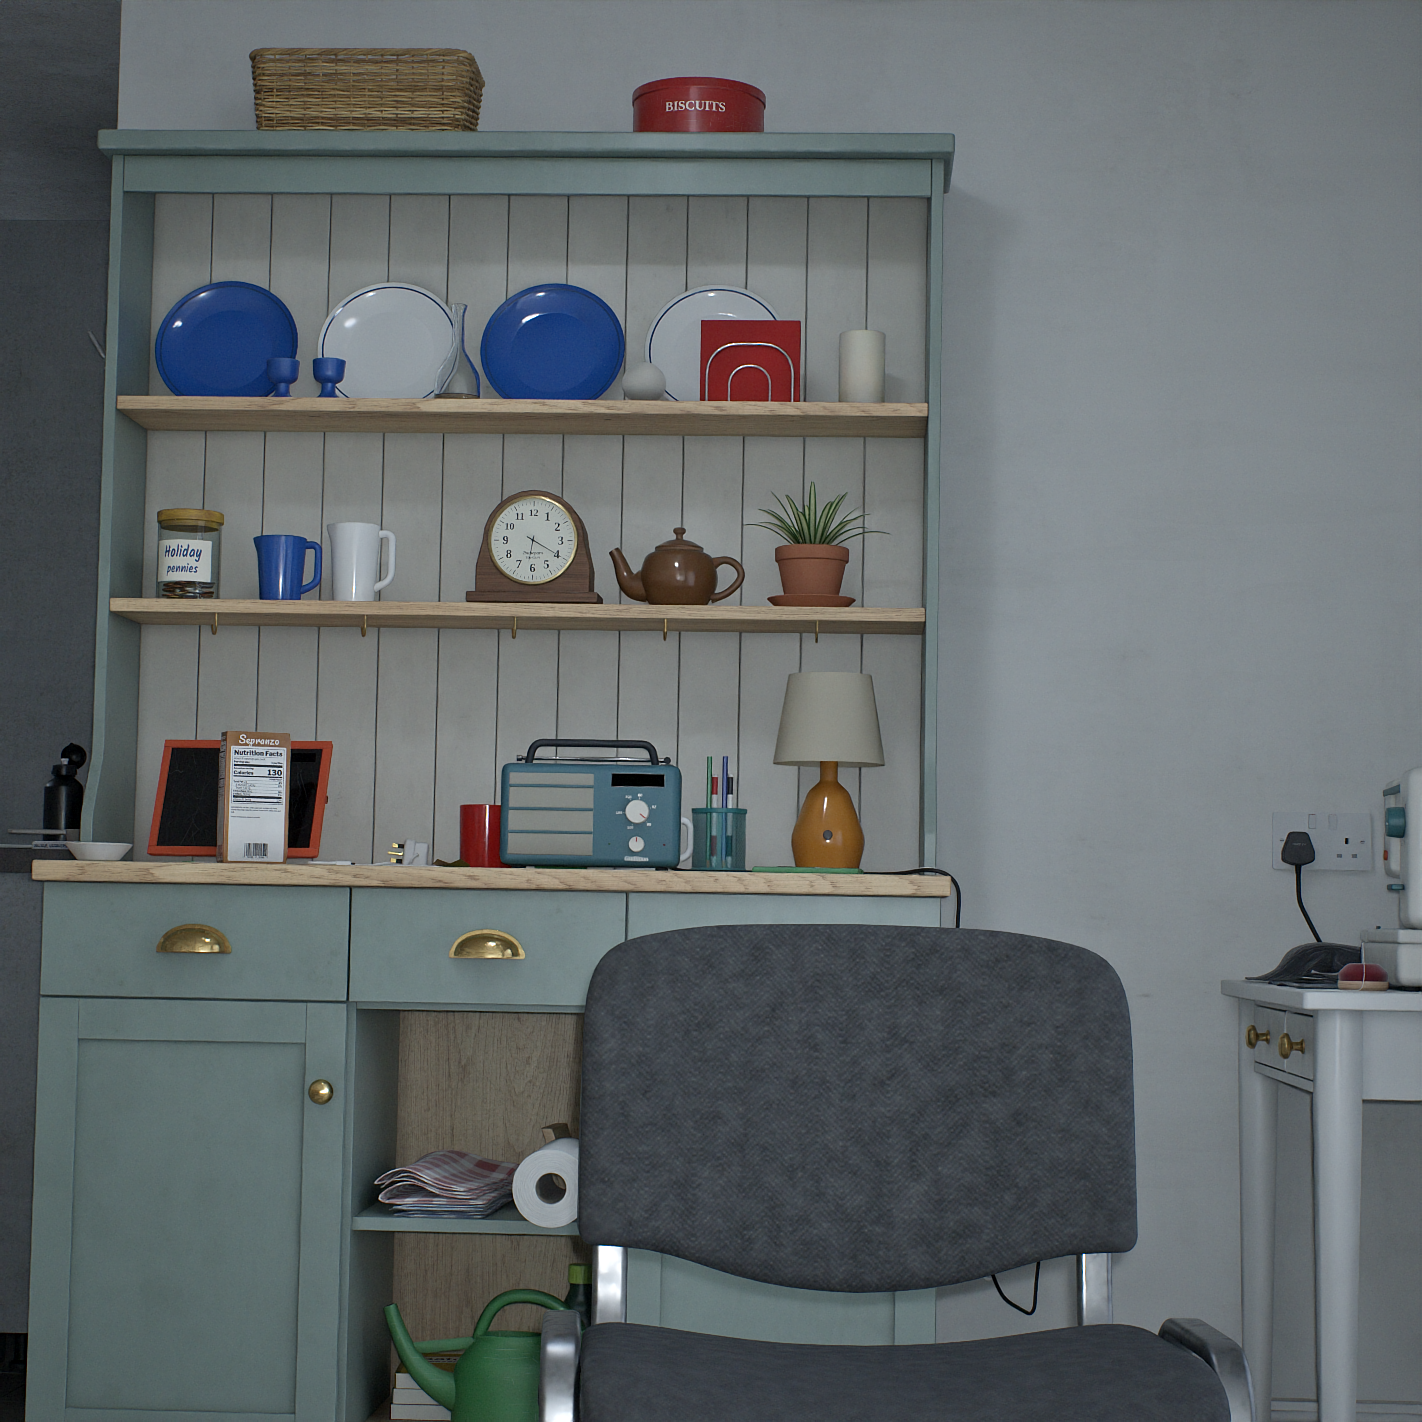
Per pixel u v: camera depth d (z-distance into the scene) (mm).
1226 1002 4367
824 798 4217
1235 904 4378
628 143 4242
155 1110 3987
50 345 5426
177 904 3999
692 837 4264
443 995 3971
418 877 3970
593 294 4448
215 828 4241
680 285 4455
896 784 4381
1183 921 4380
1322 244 4447
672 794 4038
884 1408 2115
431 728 4422
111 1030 3990
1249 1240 4249
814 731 4187
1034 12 4496
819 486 4421
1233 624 4410
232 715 4439
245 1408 3950
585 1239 2469
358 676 4434
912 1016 2546
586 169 4278
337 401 4274
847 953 2559
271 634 4445
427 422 4359
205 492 4467
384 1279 4274
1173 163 4468
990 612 4429
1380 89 4461
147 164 4311
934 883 3935
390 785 4419
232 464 4468
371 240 4484
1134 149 4472
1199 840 4388
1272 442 4428
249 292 4479
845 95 4501
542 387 4416
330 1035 3975
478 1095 4375
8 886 4614
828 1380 2175
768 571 4415
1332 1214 3558
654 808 4036
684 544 4280
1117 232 4464
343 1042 3973
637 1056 2508
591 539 4432
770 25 4516
